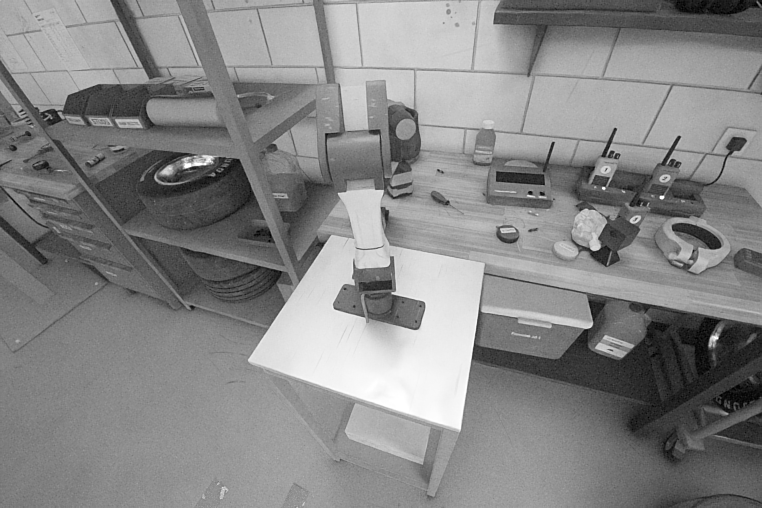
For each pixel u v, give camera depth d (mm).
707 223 858
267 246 1224
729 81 818
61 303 1895
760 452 1150
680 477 1121
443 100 1111
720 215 881
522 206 952
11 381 1524
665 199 868
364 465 1115
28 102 1000
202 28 618
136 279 1647
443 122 1166
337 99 378
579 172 1083
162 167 1361
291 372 579
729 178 982
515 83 1002
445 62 1024
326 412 1382
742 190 967
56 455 1266
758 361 769
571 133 1052
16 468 1224
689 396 973
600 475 1151
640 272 742
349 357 597
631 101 932
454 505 1116
